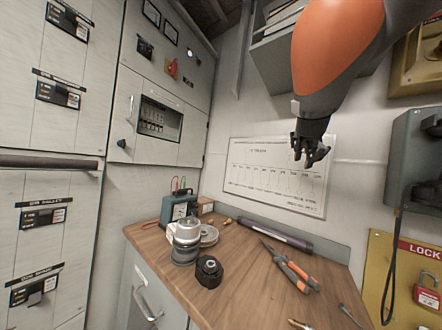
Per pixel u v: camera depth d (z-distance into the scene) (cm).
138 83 52.2
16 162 28.8
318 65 22.5
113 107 46.9
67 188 39.8
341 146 49.1
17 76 31.4
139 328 51.3
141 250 41.1
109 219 50.9
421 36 35.2
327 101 26.0
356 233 45.1
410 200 34.0
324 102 26.2
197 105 79.4
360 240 44.4
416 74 35.3
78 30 37.9
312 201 52.5
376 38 19.7
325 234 50.0
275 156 62.3
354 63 21.4
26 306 36.0
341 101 26.5
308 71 24.0
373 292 41.1
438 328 34.2
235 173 74.8
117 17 45.1
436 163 32.2
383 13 18.6
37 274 36.8
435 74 33.5
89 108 41.9
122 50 47.1
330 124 51.5
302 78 25.7
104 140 45.7
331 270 42.0
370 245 42.2
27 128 33.2
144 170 59.7
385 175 42.2
